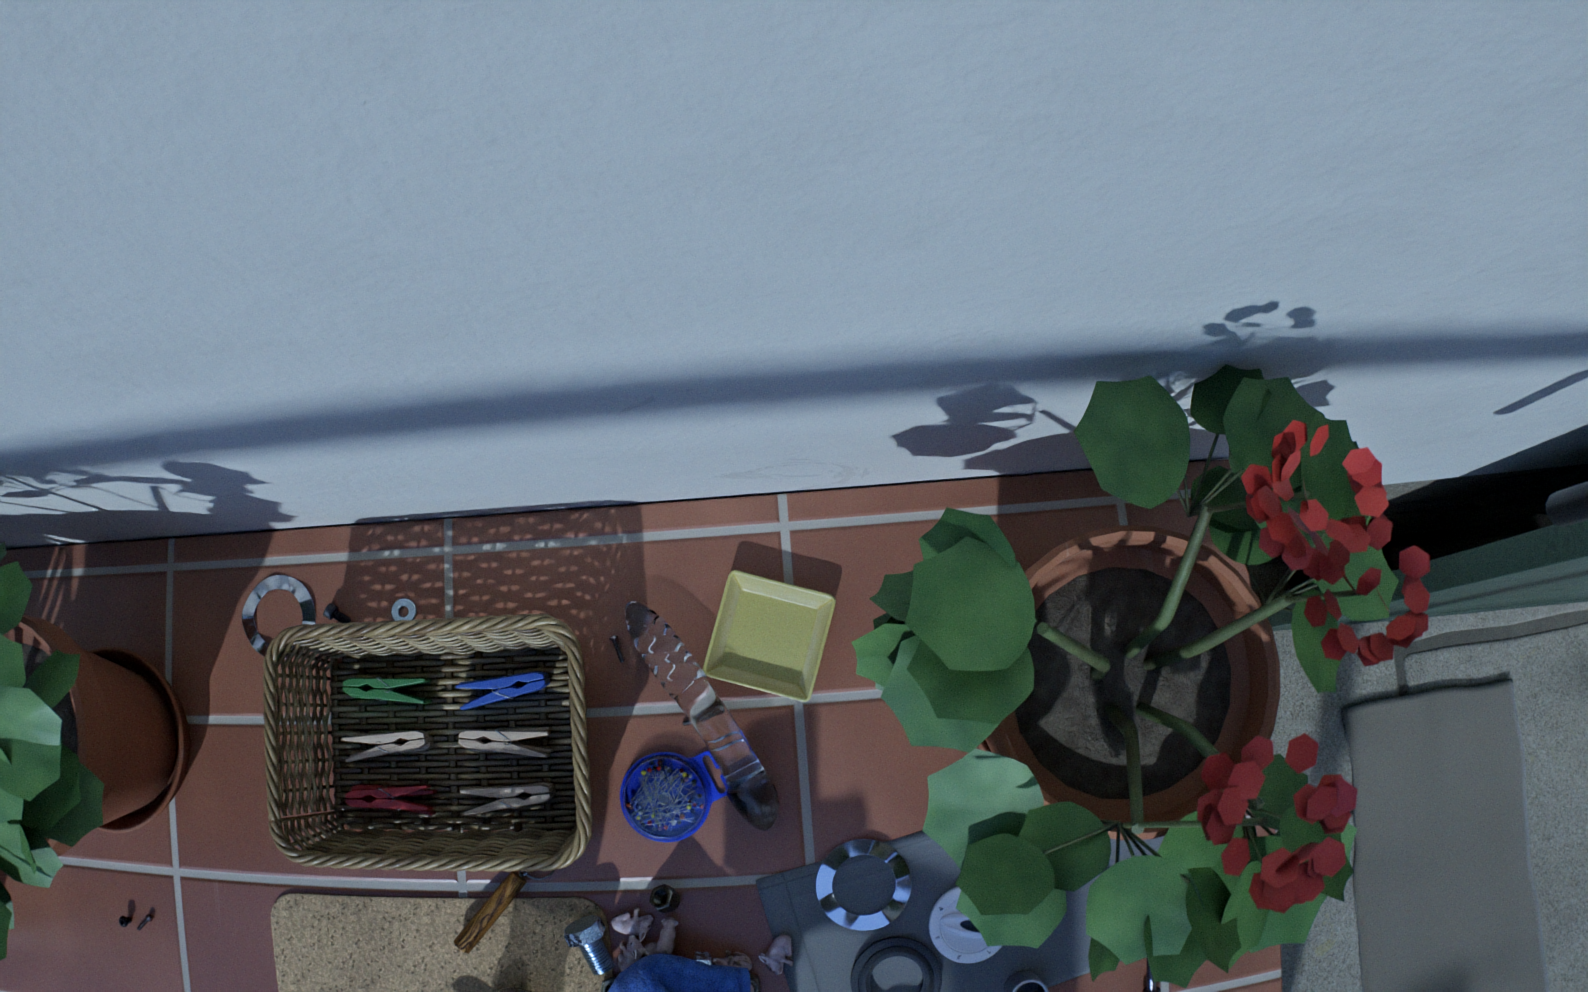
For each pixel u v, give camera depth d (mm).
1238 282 431
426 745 750
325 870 745
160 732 735
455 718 765
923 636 463
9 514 697
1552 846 1442
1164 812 584
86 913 738
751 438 646
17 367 409
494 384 508
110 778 639
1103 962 480
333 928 730
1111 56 263
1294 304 460
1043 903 492
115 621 802
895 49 260
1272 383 519
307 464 627
